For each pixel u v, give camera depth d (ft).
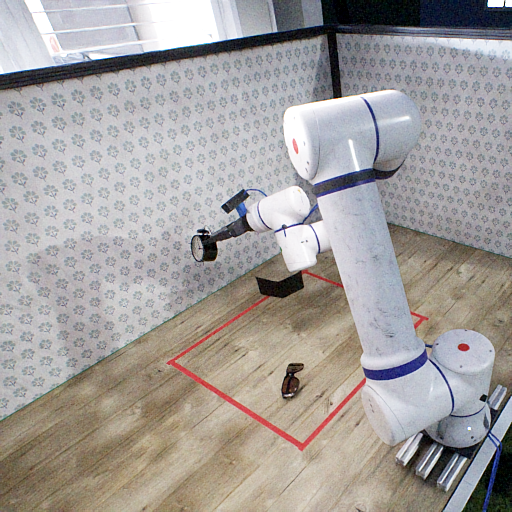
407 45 5.520
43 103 3.707
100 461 3.897
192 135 4.904
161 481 3.721
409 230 7.192
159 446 4.002
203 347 5.065
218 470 3.786
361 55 5.972
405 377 3.021
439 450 3.756
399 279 2.977
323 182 2.673
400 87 5.898
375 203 2.771
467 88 5.380
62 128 3.879
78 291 4.473
